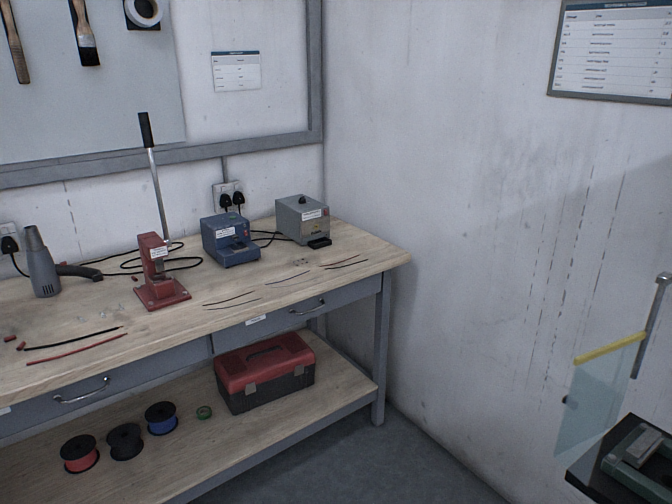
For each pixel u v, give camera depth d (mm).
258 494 1922
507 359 1714
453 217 1753
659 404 1317
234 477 1996
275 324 1659
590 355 789
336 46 2047
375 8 1808
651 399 1331
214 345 1535
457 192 1709
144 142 1408
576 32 1244
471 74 1540
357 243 1968
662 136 1151
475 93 1545
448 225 1783
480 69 1508
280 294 1585
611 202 1286
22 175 1594
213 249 1796
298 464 2056
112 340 1350
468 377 1899
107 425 1934
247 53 1935
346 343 2601
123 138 1751
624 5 1142
